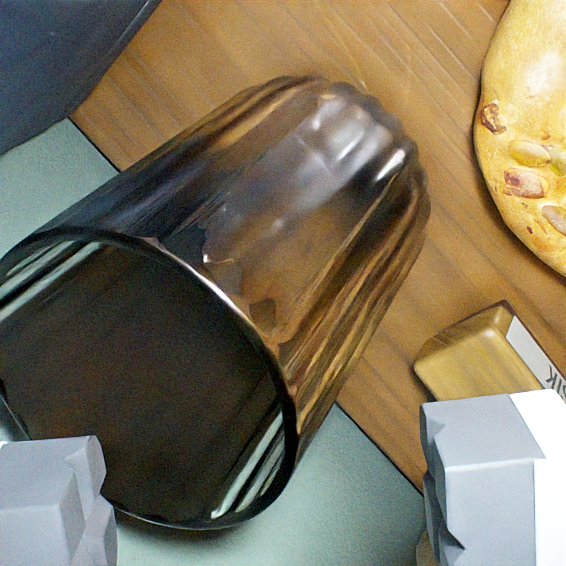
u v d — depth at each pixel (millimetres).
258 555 234
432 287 241
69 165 261
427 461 93
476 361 222
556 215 188
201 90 239
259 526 239
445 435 86
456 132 216
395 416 269
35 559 82
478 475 80
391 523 273
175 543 219
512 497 81
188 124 246
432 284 240
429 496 96
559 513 78
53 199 250
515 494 81
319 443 270
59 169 257
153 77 243
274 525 243
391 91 217
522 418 88
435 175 224
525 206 190
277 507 247
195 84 239
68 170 259
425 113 217
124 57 244
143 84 245
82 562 89
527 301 231
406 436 271
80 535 87
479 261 231
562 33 169
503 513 82
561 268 198
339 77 221
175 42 235
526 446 82
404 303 247
